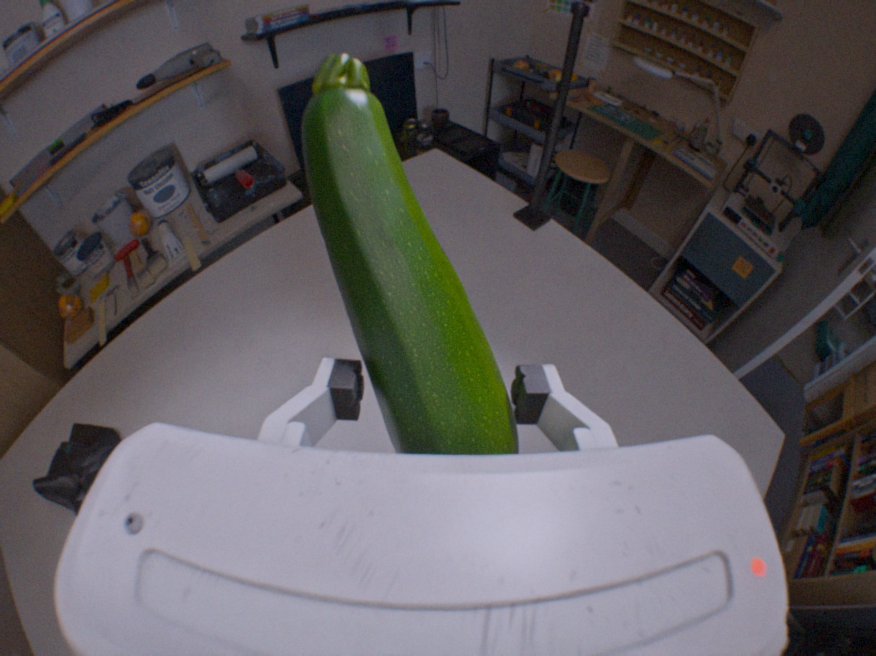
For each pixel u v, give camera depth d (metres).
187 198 0.839
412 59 1.016
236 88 0.832
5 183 0.369
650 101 1.227
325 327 0.539
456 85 1.453
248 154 0.876
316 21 0.695
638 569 0.054
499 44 1.385
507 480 0.075
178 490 0.063
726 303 1.390
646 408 0.465
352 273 0.111
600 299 0.575
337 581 0.054
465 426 0.111
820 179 0.657
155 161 0.708
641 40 1.026
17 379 0.373
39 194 0.501
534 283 0.591
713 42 0.768
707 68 0.879
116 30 0.394
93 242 0.639
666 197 1.498
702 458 0.077
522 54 1.528
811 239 0.773
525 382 0.117
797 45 0.460
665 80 1.088
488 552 0.061
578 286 0.590
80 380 0.462
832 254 0.566
